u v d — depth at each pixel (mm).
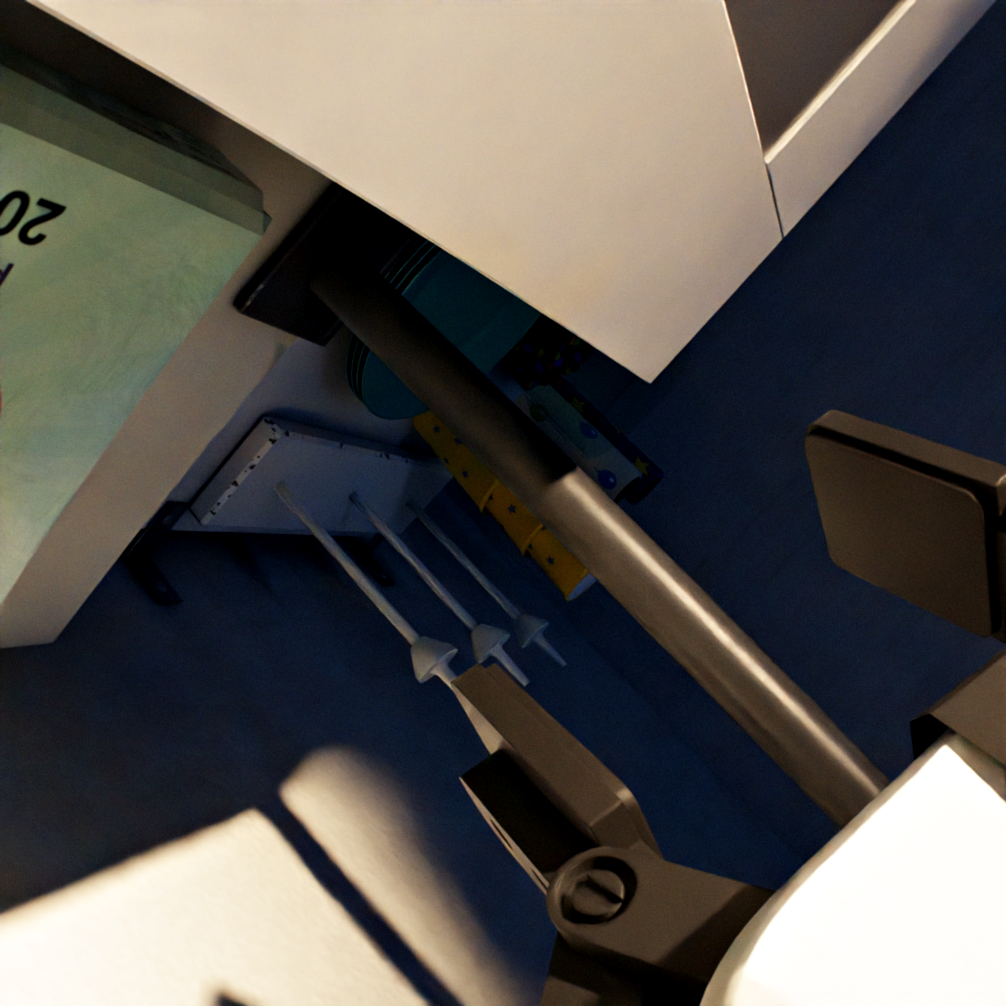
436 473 793
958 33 232
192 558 625
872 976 66
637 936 93
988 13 1100
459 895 532
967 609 141
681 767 1085
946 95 1118
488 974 486
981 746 77
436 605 916
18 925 300
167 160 204
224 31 75
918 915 69
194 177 213
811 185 239
